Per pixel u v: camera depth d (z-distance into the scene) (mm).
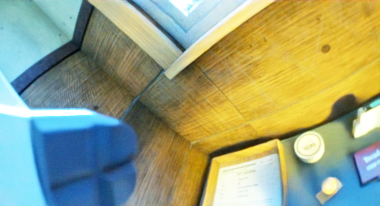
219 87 378
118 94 462
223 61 326
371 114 155
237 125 452
